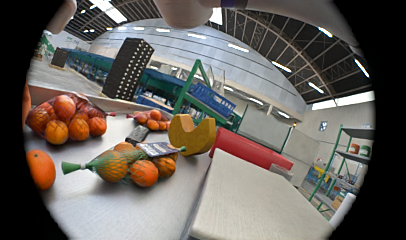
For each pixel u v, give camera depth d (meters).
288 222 0.090
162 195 0.196
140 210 0.140
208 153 0.584
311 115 9.916
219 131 0.516
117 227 0.092
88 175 0.139
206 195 0.116
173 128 0.453
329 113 7.060
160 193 0.199
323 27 0.112
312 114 9.774
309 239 0.054
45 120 0.110
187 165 0.369
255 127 3.151
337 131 5.570
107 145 0.254
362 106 3.244
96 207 0.100
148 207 0.153
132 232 0.097
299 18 0.123
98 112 0.285
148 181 0.178
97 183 0.138
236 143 0.498
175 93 5.658
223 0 0.123
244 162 0.315
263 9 0.131
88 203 0.096
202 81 19.051
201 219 0.079
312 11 0.092
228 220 0.086
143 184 0.175
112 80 3.710
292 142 2.901
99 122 0.249
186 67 14.440
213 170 0.189
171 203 0.186
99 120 0.253
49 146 0.115
